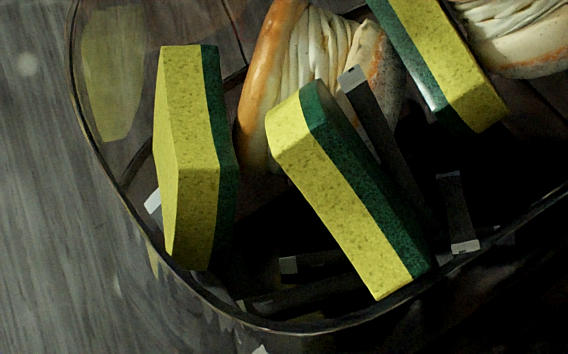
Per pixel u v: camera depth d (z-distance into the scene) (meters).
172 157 0.663
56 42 0.955
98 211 0.887
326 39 0.686
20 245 0.875
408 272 0.627
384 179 0.660
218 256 0.686
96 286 0.860
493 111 0.680
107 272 0.865
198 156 0.654
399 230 0.626
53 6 0.970
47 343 0.841
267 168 0.707
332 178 0.619
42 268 0.867
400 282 0.628
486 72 0.716
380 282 0.630
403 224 0.628
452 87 0.658
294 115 0.624
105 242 0.875
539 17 0.658
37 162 0.906
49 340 0.842
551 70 0.674
